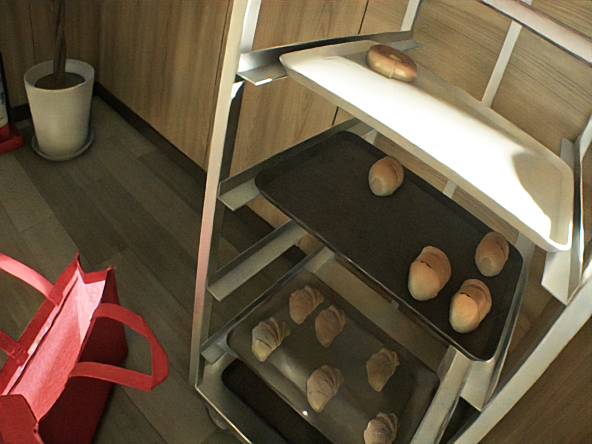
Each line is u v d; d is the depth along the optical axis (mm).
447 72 948
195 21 1384
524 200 461
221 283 726
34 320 737
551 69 790
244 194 626
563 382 595
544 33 326
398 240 637
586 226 850
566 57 761
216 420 956
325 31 1107
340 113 1175
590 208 832
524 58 820
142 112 1764
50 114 1400
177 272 1325
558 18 743
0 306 1016
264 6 1194
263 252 809
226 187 610
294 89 1240
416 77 676
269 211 1483
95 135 1725
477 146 533
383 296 1307
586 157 803
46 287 788
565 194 512
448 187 1004
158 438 926
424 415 816
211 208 622
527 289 1000
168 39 1501
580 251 384
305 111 1245
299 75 506
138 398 984
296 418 896
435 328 511
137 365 1050
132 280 1246
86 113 1541
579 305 339
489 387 476
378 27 1012
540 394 670
